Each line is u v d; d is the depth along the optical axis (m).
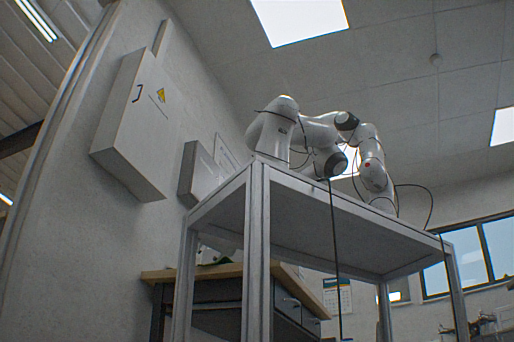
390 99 3.039
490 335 2.552
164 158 1.713
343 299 3.832
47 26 2.966
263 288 0.734
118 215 1.521
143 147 1.567
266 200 0.856
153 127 1.672
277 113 1.217
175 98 1.924
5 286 0.910
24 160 5.520
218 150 2.650
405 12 2.345
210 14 2.433
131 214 1.608
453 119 3.194
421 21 2.391
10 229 1.025
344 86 2.948
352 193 4.238
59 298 1.105
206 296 1.462
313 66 2.795
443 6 2.265
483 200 3.790
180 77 2.328
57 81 4.172
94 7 3.376
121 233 1.513
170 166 1.751
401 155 3.654
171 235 1.882
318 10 2.378
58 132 1.256
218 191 1.017
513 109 3.007
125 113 1.483
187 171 2.082
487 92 2.885
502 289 3.183
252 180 0.878
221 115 2.867
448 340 3.153
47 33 3.030
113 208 1.499
